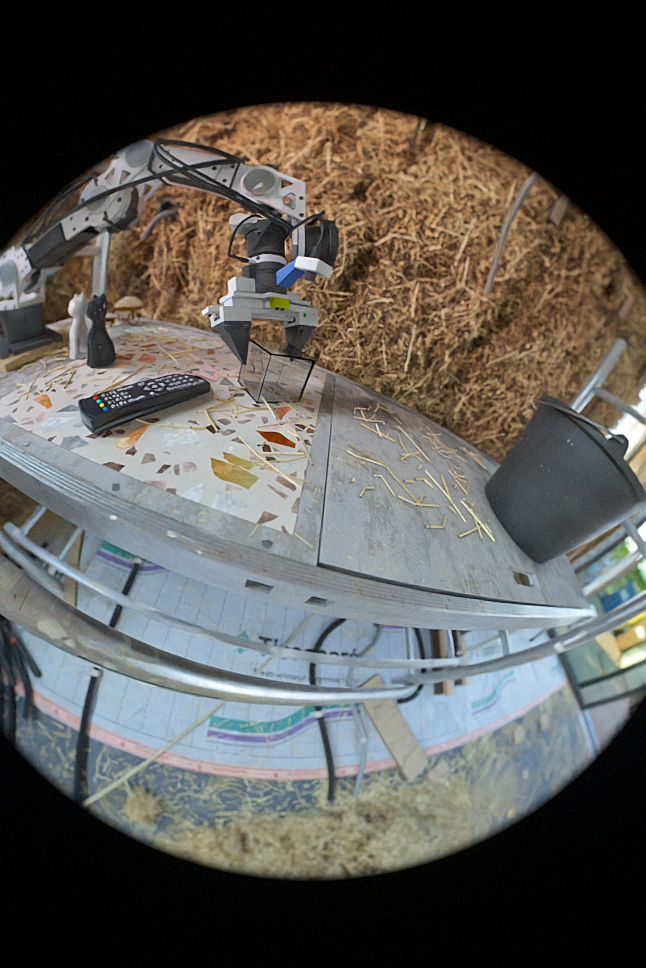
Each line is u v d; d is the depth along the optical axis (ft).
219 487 0.622
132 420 0.663
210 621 2.865
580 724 2.330
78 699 1.350
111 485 0.486
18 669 1.047
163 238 1.261
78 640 0.330
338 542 0.646
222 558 0.486
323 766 1.842
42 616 0.278
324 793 1.530
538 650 1.319
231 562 0.488
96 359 0.765
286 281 0.802
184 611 2.809
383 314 1.864
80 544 2.609
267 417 0.965
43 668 1.320
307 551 0.589
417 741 2.288
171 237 1.228
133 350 1.032
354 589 0.551
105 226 0.422
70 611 0.353
